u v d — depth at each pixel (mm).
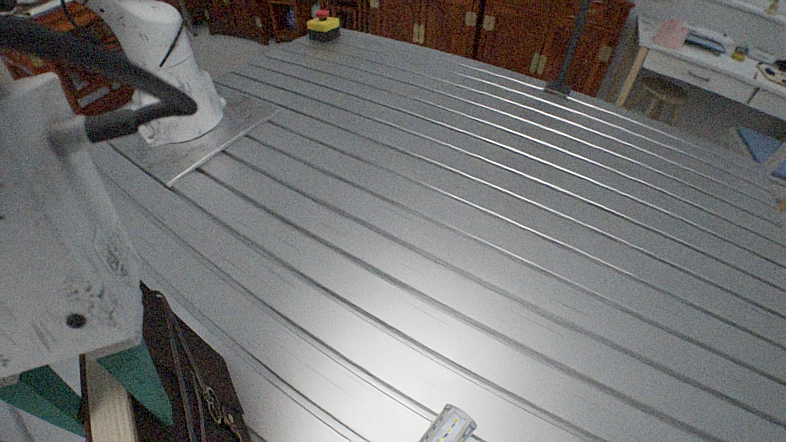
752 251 468
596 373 348
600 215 513
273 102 723
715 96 1842
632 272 440
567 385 340
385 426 313
